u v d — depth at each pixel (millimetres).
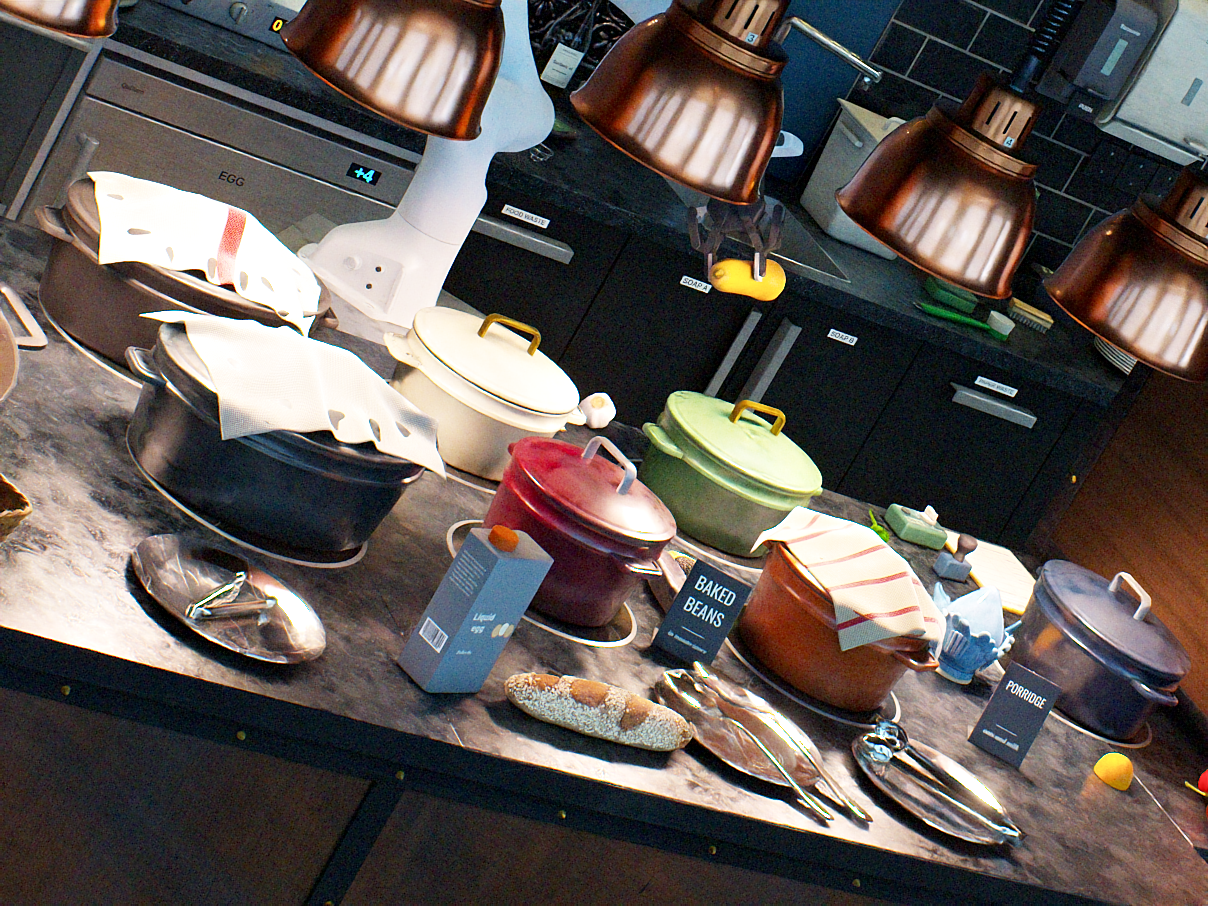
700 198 6171
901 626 3954
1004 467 6277
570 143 5825
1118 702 4383
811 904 3693
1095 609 4421
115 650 3115
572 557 3746
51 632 3076
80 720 3147
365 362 4224
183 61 5123
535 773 3395
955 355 6101
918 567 4659
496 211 5524
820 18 6296
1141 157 6774
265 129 5265
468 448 4035
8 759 3130
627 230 5633
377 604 3551
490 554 3383
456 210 4628
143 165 5195
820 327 5933
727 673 3910
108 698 3144
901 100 6455
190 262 3741
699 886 3605
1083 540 4927
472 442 4032
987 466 6256
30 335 3468
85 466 3464
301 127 5310
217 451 3490
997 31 6484
